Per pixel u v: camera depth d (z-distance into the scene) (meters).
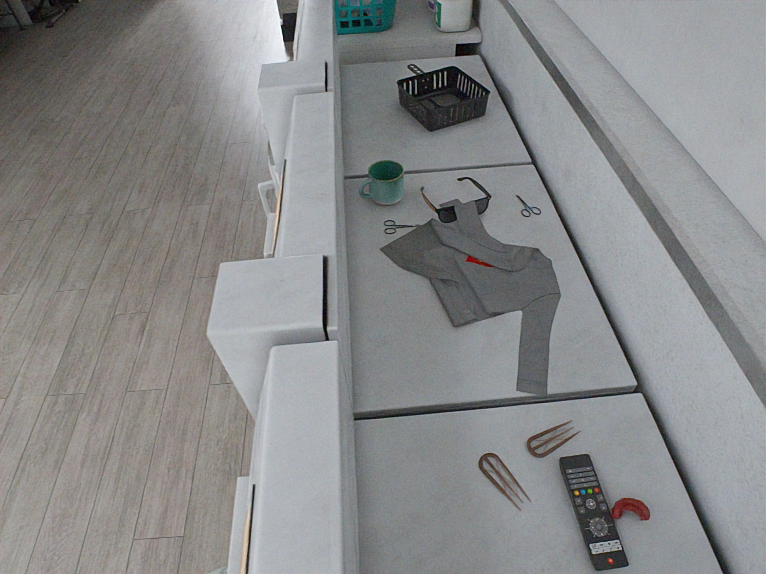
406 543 0.710
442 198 1.230
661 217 0.776
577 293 1.007
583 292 1.008
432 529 0.722
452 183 1.269
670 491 0.738
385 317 0.989
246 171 3.007
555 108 1.178
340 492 0.522
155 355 2.126
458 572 0.682
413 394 0.872
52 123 3.553
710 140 0.828
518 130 1.475
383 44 1.776
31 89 3.965
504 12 1.495
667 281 0.784
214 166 3.060
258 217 2.710
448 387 0.878
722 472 0.682
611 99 1.023
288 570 0.473
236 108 3.539
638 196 0.838
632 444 0.791
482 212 1.182
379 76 1.686
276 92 1.123
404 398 0.868
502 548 0.699
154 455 1.822
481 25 1.779
